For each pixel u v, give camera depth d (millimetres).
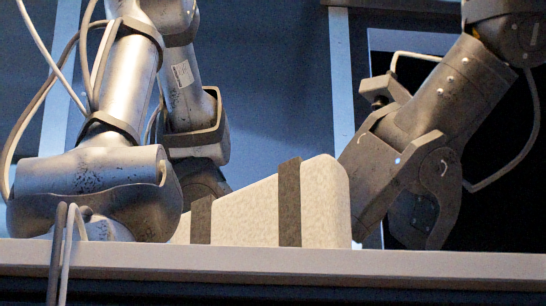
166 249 991
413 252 990
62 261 984
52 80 1298
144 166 1092
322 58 2553
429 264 983
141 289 982
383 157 1393
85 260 985
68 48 1307
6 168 1246
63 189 1097
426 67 2984
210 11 2614
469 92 1387
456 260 985
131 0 1380
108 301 984
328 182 1251
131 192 1081
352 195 1399
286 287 983
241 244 1267
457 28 2620
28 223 1092
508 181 3224
